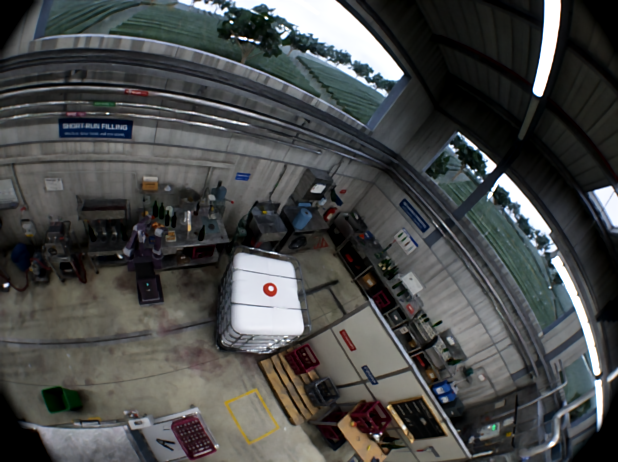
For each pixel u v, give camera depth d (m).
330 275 5.035
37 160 0.850
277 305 2.431
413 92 3.346
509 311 2.918
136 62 1.109
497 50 1.386
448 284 4.093
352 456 1.953
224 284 2.883
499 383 2.659
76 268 1.571
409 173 4.473
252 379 2.464
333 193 4.488
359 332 2.349
